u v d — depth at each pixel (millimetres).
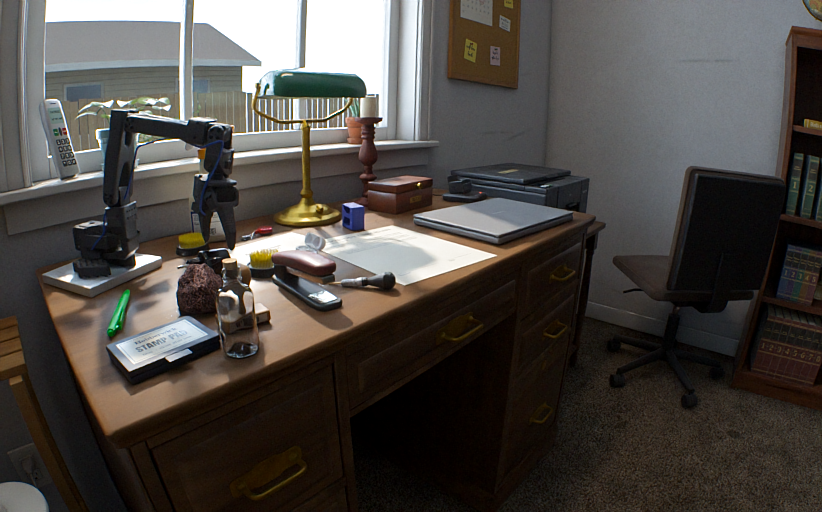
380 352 596
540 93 2122
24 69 553
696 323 1984
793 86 1256
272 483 472
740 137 1683
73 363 381
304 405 495
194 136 560
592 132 2110
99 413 316
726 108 1691
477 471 1092
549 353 1150
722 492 1096
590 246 1690
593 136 2112
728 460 1233
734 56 1606
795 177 1354
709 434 1375
